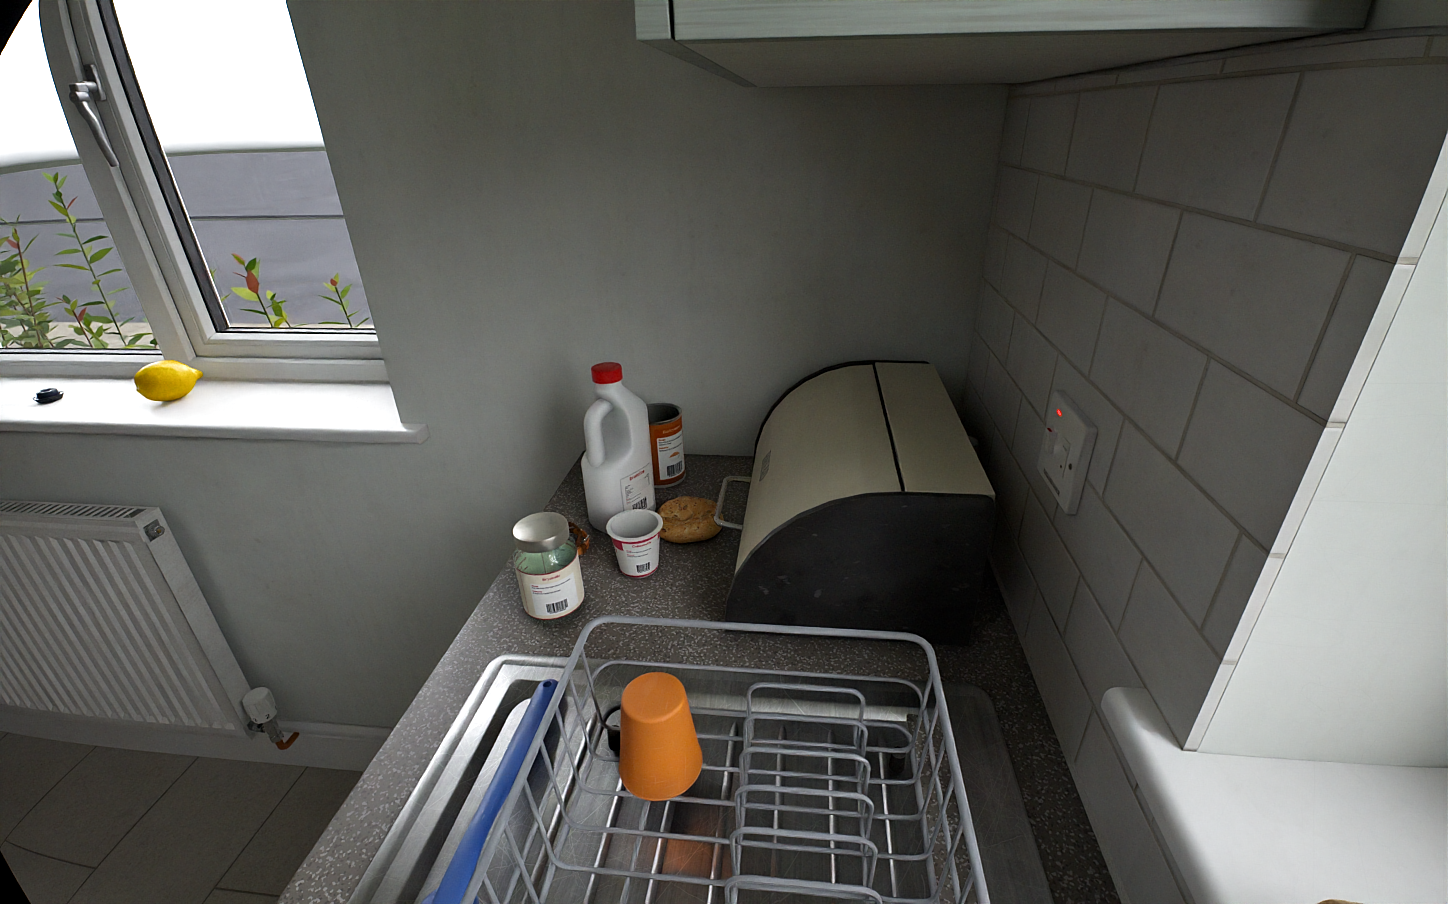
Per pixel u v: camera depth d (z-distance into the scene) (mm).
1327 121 299
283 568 1298
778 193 881
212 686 1364
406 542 1233
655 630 709
